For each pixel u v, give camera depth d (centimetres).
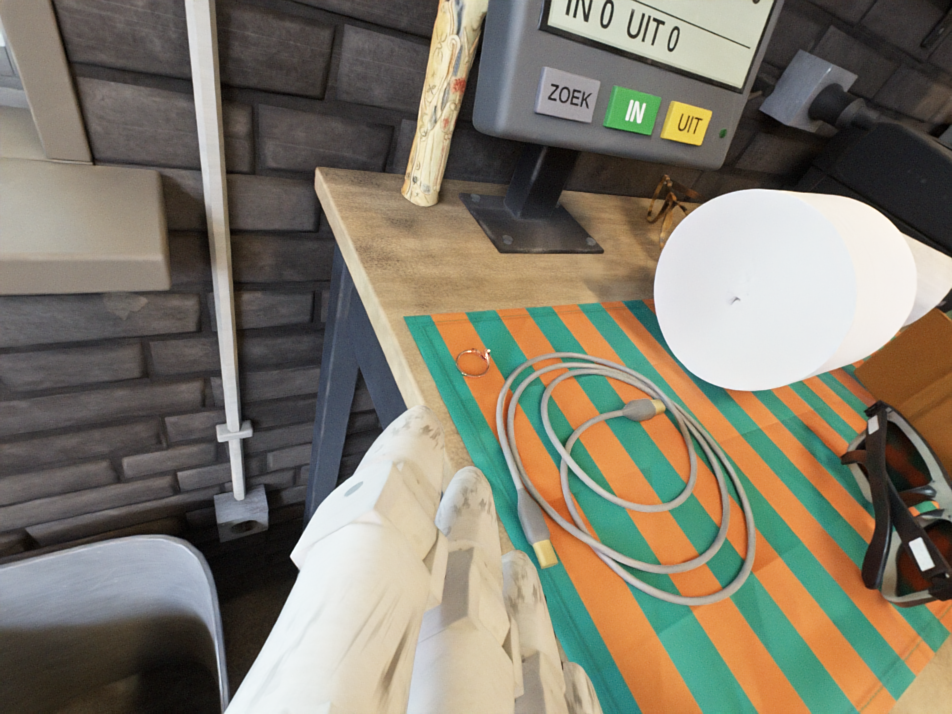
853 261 25.5
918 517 26.3
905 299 29.7
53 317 40.0
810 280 27.3
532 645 7.7
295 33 32.8
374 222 35.6
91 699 84.1
